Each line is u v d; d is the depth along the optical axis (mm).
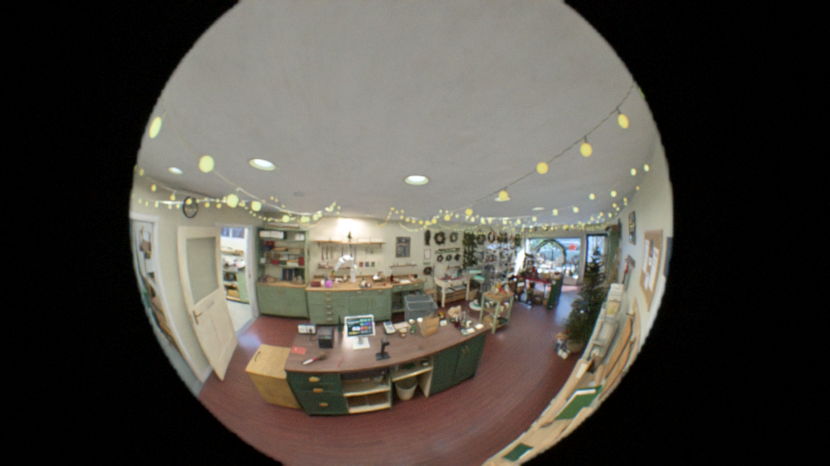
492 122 349
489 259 4892
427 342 1282
